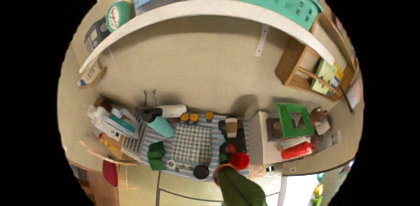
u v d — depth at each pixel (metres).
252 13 0.053
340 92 0.148
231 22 0.187
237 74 0.339
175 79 0.393
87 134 0.379
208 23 0.197
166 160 0.407
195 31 0.220
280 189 0.734
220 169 0.321
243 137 0.484
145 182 0.812
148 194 0.705
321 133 0.384
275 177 0.873
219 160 0.417
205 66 0.326
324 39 0.090
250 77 0.340
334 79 0.156
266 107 0.489
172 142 0.455
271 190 0.762
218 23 0.195
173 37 0.235
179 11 0.057
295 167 0.681
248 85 0.376
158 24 0.191
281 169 0.927
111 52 0.235
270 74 0.309
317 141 0.332
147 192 0.721
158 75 0.377
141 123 0.534
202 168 0.313
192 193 0.819
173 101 0.544
